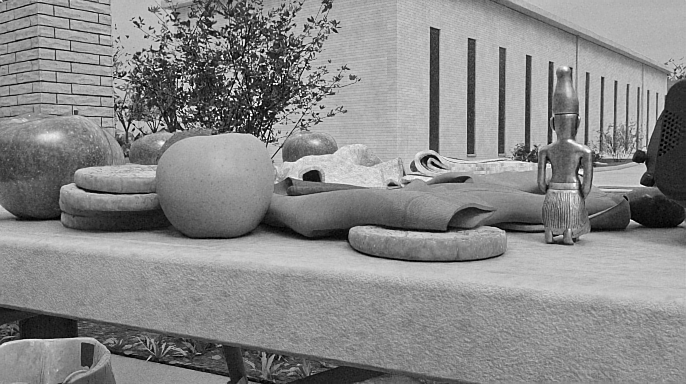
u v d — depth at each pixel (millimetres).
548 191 362
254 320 311
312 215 369
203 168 369
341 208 360
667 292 237
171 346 2512
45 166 467
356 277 286
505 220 402
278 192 756
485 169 852
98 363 1189
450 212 330
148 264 342
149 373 2312
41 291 383
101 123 4319
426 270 283
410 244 303
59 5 4058
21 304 392
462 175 503
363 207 354
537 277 266
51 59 4029
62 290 374
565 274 272
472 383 264
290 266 303
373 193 354
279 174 821
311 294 296
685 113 352
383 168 959
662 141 362
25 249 387
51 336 2378
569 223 351
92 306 363
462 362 264
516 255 321
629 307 234
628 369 235
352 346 287
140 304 346
